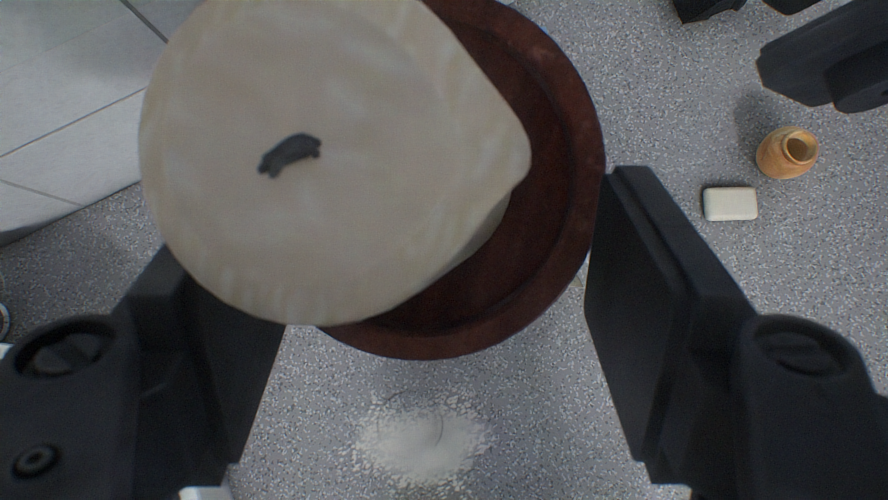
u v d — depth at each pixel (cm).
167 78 6.6
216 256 6.6
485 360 62.4
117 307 8.0
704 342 7.3
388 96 6.4
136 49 46.2
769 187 64.1
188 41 6.6
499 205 9.5
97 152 57.1
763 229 63.5
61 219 65.5
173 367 7.0
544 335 62.6
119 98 50.9
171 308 6.9
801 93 12.9
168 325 7.1
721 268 7.5
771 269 62.9
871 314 62.1
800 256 63.1
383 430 61.7
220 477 8.4
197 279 6.8
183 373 7.2
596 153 11.2
